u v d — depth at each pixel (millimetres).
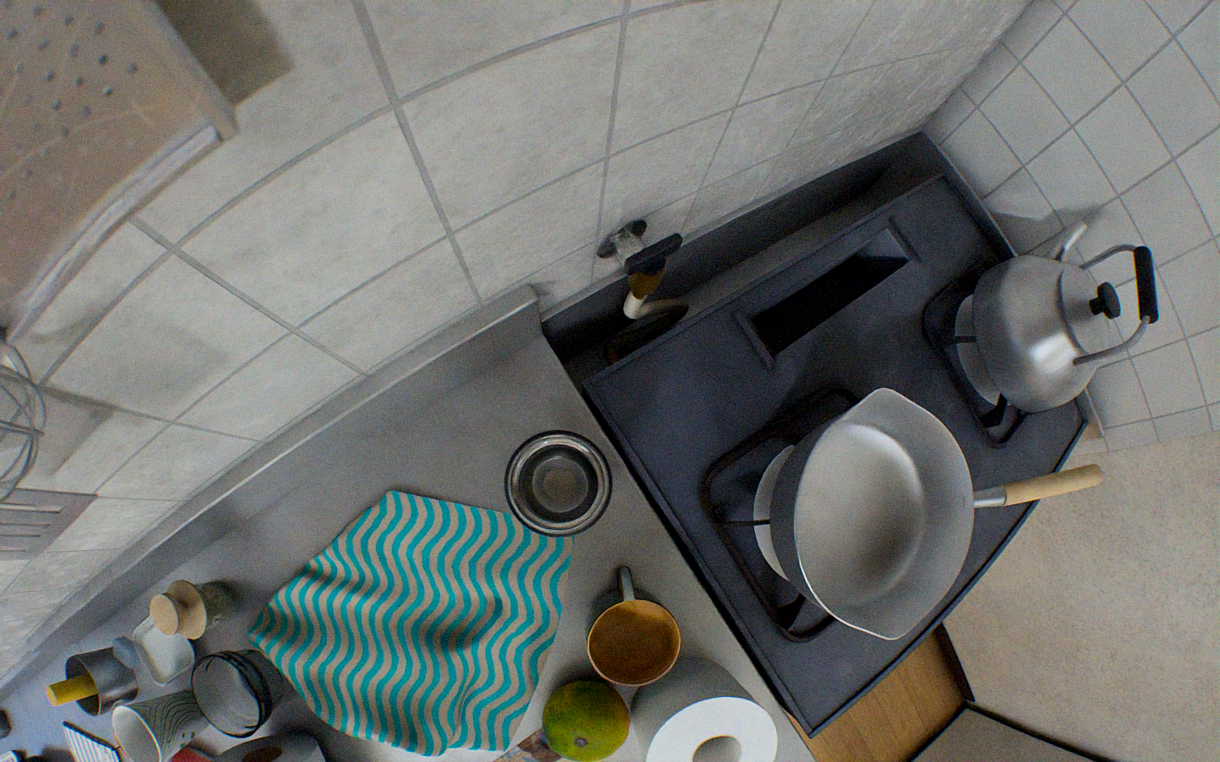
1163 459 391
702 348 486
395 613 407
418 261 267
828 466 421
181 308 168
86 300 121
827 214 743
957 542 349
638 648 415
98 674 300
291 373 282
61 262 64
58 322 115
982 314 445
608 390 472
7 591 184
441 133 186
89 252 67
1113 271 394
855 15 238
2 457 123
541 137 228
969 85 461
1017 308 396
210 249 156
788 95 312
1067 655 685
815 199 608
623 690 411
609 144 266
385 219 216
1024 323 389
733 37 219
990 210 552
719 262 640
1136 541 467
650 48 201
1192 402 318
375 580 415
